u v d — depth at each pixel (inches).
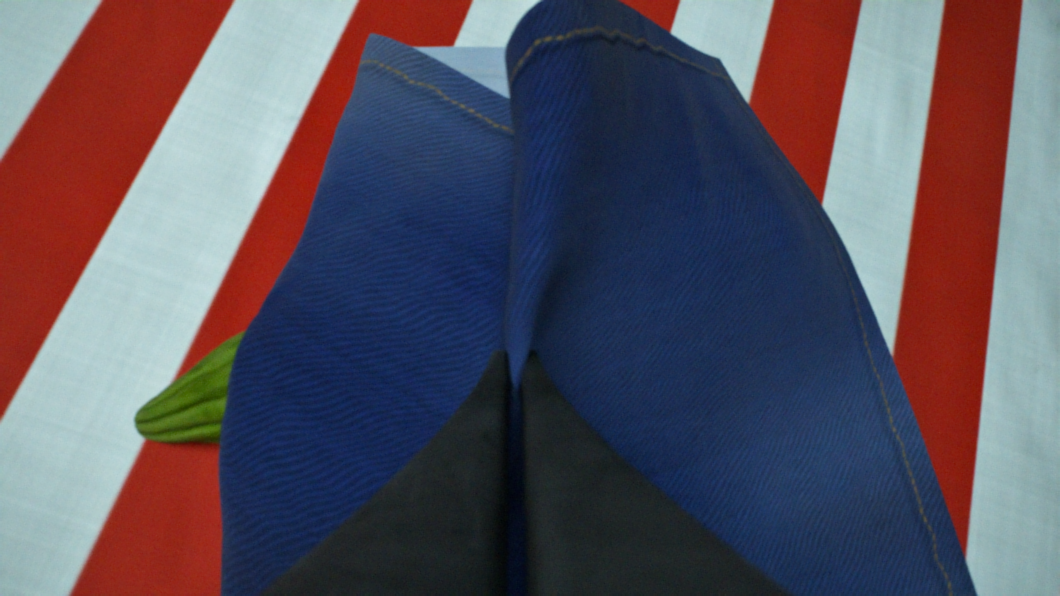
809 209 9.68
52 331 8.00
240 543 6.71
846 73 11.20
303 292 7.32
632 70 7.58
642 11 10.76
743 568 3.58
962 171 11.11
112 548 7.55
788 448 9.14
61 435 7.74
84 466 7.70
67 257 8.24
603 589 3.43
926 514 9.37
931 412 9.86
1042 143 11.59
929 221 10.73
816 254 9.20
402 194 7.94
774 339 8.80
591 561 3.65
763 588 3.43
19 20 8.89
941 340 10.21
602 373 7.92
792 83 10.94
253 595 6.88
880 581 9.00
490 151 8.26
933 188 10.91
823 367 9.34
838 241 9.99
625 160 7.30
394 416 6.89
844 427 9.42
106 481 7.70
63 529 7.51
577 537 3.86
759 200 8.71
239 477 6.61
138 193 8.60
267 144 9.07
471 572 3.66
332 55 9.58
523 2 10.40
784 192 9.25
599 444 4.92
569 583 3.52
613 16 7.31
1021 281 10.76
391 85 8.61
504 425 5.45
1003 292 10.64
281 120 9.20
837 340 9.47
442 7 10.11
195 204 8.69
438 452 4.84
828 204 10.47
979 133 11.39
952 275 10.55
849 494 9.23
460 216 7.84
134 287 8.30
